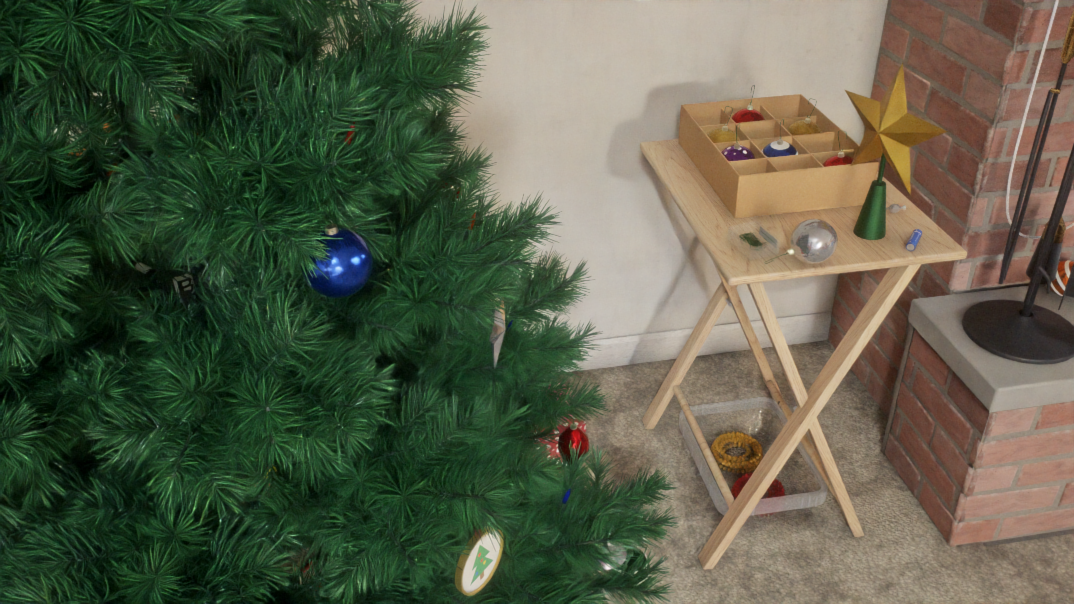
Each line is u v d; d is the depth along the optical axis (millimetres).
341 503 939
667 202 2064
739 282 1365
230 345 892
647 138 1973
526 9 1786
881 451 2000
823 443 1653
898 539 1798
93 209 750
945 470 1768
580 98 1900
